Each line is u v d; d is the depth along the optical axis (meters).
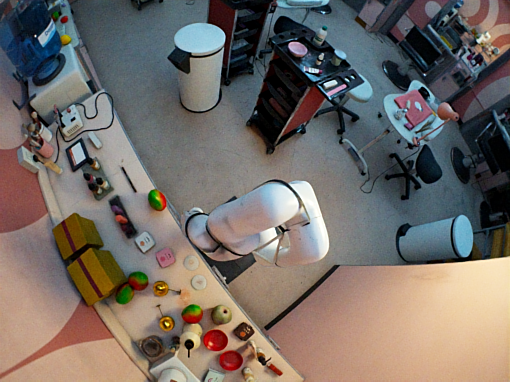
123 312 0.698
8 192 0.431
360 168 2.067
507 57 1.428
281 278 1.658
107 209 0.786
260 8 1.404
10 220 0.397
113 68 1.832
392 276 1.036
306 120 1.774
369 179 2.058
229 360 0.726
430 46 1.807
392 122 1.390
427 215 2.130
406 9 2.387
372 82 2.488
